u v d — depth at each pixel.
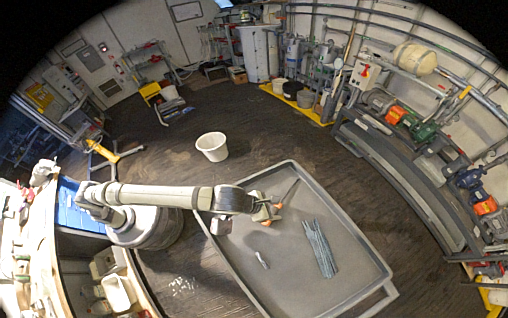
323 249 0.547
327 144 1.714
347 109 1.337
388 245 1.293
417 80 0.715
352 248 0.562
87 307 0.805
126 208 0.990
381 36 0.753
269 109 1.984
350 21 0.785
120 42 1.306
